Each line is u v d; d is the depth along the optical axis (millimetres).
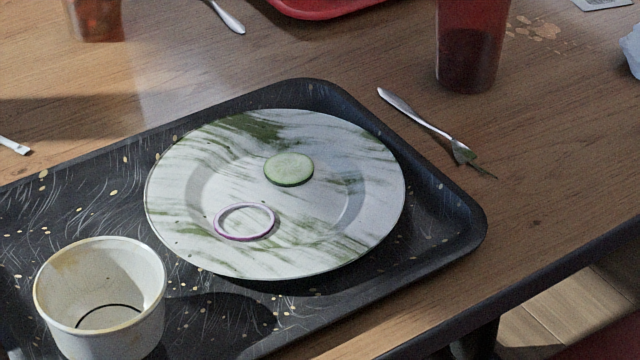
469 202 829
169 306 759
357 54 1048
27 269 791
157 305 674
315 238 806
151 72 1025
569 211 847
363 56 1045
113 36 1085
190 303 762
